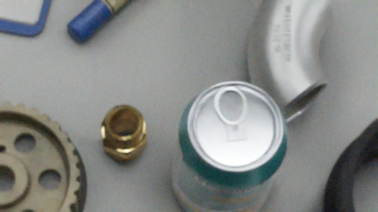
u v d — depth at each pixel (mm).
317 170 737
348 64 766
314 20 729
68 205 691
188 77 757
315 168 738
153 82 754
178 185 684
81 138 737
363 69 766
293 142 744
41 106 743
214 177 623
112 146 707
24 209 704
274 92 711
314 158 740
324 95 757
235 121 625
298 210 727
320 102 755
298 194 731
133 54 761
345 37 774
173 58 761
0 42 759
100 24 757
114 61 758
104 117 700
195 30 770
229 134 623
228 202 654
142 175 730
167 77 756
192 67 759
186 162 630
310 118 750
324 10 734
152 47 763
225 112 629
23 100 744
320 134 747
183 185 669
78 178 703
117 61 758
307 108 753
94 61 757
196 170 627
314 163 739
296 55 714
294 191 731
